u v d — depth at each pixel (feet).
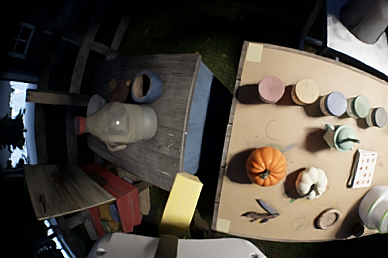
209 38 4.012
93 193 1.845
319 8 1.984
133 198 2.828
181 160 1.358
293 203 1.488
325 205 1.439
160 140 1.374
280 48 1.468
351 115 1.303
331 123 1.419
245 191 1.550
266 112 1.502
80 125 0.576
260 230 1.542
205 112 1.935
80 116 0.593
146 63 1.381
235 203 1.568
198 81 1.513
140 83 1.321
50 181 1.051
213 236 0.304
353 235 1.265
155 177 1.399
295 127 1.470
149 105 1.382
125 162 1.457
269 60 1.482
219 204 1.591
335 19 1.427
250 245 0.231
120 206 2.324
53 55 1.467
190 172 1.730
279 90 1.265
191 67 1.314
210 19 3.982
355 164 1.353
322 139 1.436
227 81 3.951
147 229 0.266
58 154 5.263
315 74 1.425
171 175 1.371
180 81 1.330
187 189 0.384
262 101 1.504
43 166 1.144
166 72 1.348
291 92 1.413
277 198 1.509
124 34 4.415
